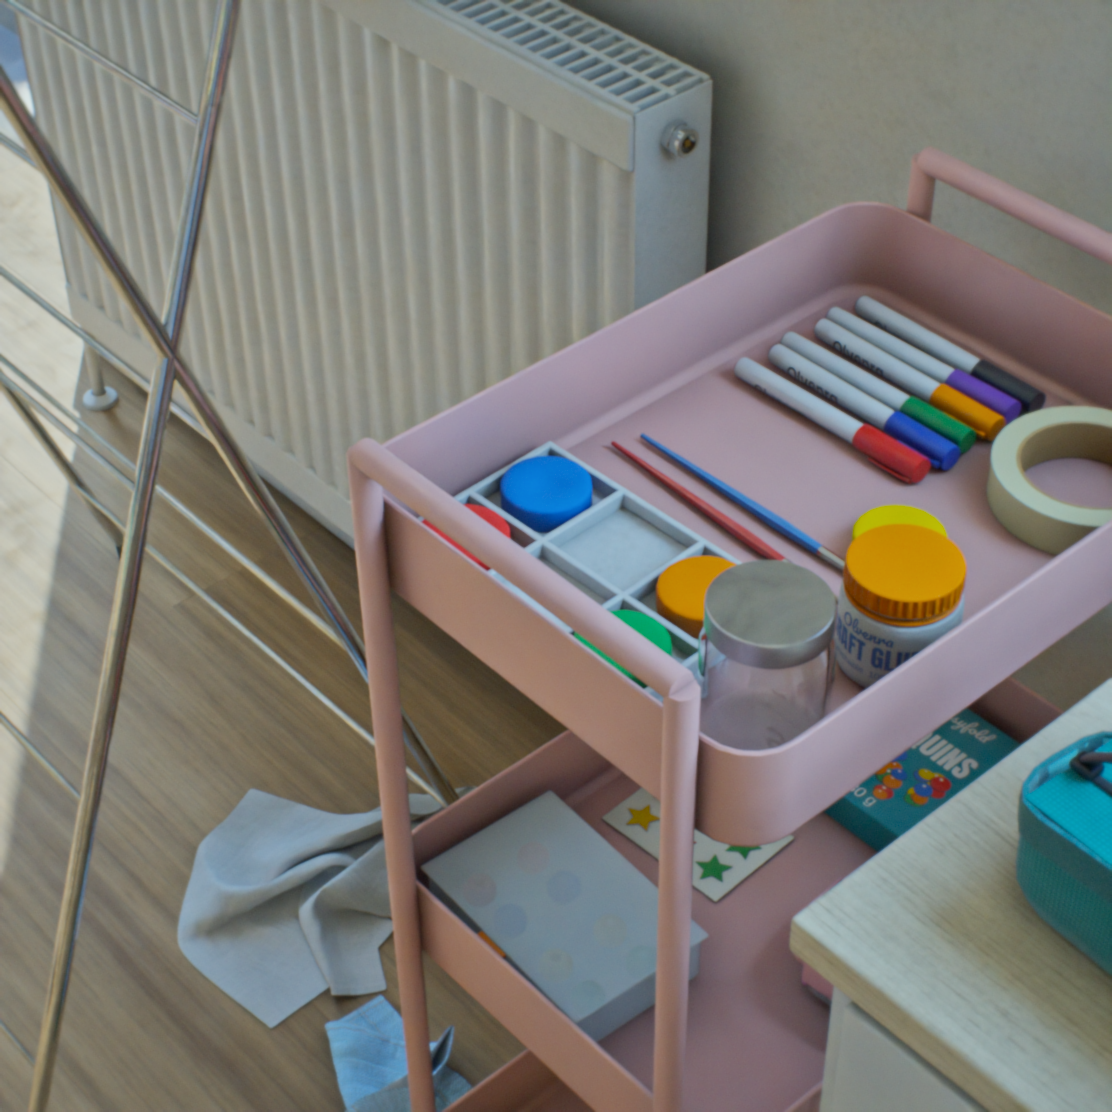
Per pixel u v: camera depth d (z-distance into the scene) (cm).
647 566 112.2
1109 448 118.3
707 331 125.3
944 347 125.4
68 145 210.8
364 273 177.1
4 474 234.0
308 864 186.8
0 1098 172.2
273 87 175.8
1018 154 130.5
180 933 184.5
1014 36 126.6
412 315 174.2
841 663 106.0
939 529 112.4
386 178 167.7
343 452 194.8
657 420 122.6
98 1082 173.2
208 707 205.9
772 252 125.8
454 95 155.4
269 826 194.0
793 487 117.8
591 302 154.4
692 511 116.4
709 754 94.8
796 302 130.0
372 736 185.3
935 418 119.9
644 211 146.3
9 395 201.6
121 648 141.3
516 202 155.5
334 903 184.4
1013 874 94.2
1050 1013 88.5
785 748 94.1
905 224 128.0
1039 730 139.6
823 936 91.8
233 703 206.3
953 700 103.0
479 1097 151.9
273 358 197.1
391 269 173.5
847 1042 93.1
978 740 140.0
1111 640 143.6
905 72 134.7
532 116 149.0
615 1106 119.4
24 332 254.7
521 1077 154.7
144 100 193.7
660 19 150.4
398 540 108.5
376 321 179.4
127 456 236.1
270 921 185.2
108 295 219.5
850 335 126.5
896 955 90.9
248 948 183.3
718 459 119.8
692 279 153.7
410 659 210.7
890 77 135.9
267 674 209.3
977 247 136.7
